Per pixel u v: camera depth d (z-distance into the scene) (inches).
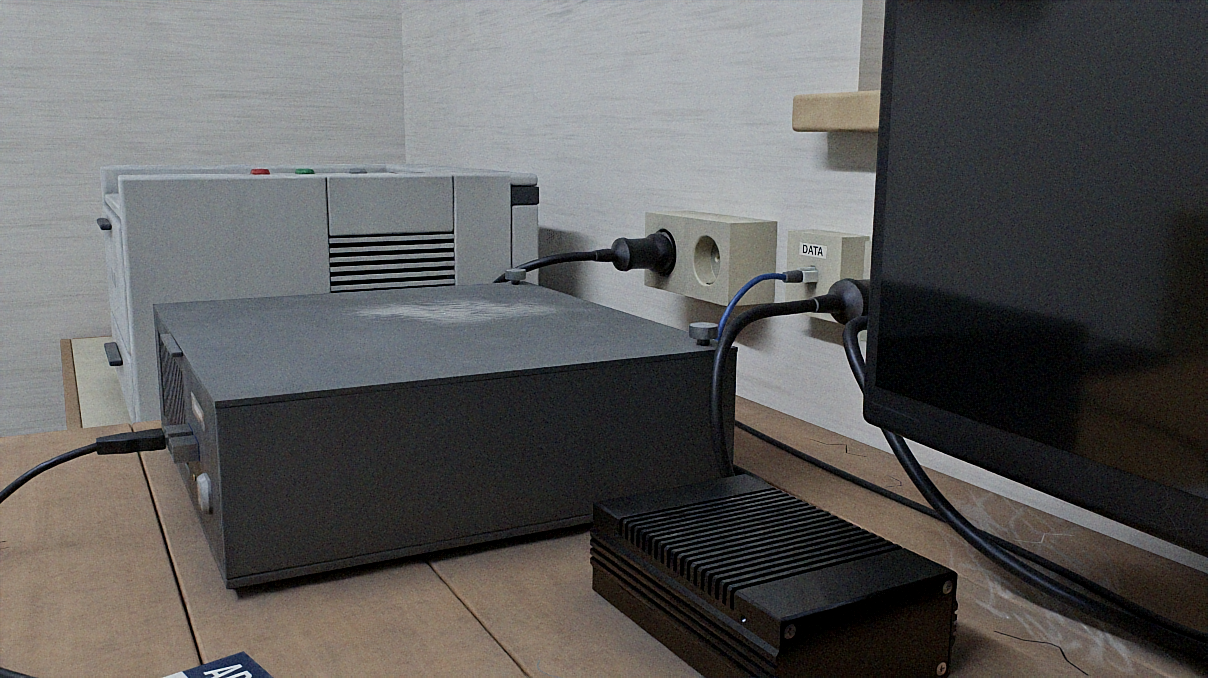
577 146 43.82
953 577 16.03
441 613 18.41
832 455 27.81
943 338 16.34
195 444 20.77
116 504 23.67
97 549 21.11
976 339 15.69
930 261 16.49
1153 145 12.74
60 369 57.75
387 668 16.50
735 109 33.64
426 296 30.06
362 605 18.70
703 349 22.88
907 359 17.15
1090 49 13.48
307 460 19.02
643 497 19.21
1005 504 24.18
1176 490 12.80
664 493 19.44
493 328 25.16
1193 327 12.42
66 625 17.84
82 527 22.27
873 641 15.39
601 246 42.61
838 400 30.27
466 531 20.77
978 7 15.21
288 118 61.23
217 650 17.03
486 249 40.21
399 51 63.63
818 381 31.00
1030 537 22.18
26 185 55.52
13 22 54.03
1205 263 12.22
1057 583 18.07
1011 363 15.08
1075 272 13.94
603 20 40.96
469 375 20.24
